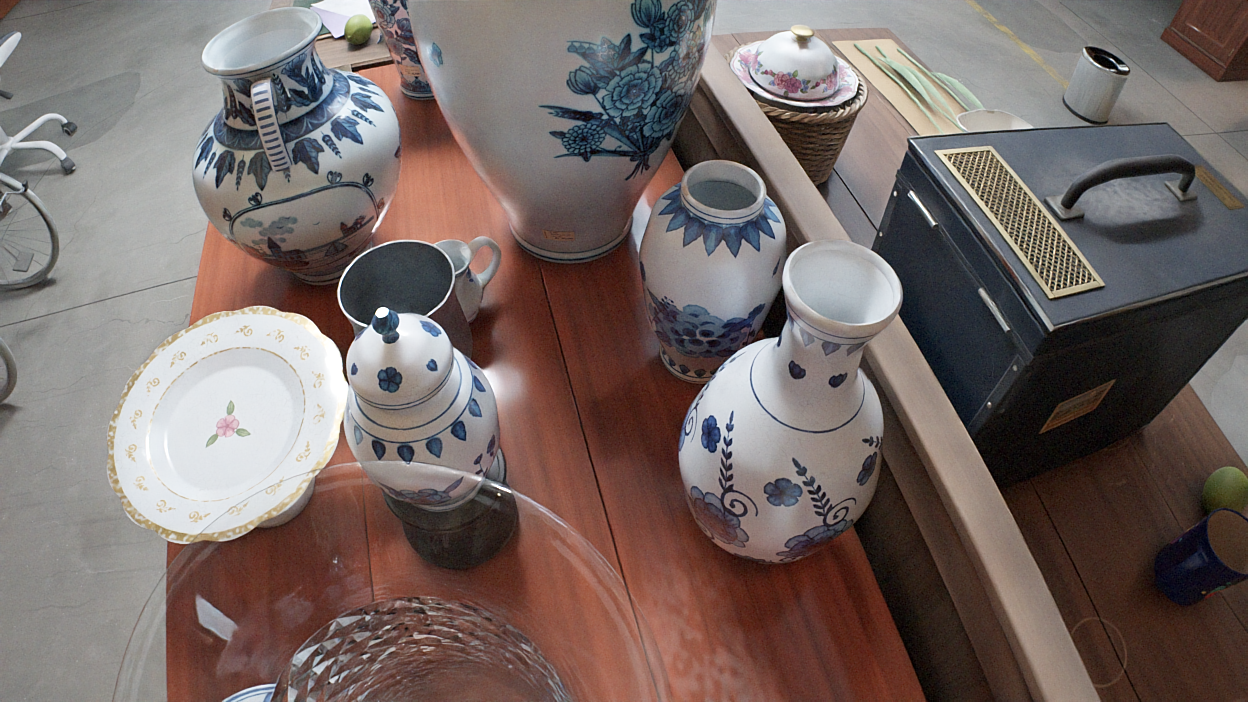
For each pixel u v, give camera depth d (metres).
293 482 0.588
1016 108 2.656
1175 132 0.658
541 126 0.695
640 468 0.768
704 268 0.662
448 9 0.617
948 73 2.788
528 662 0.635
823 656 0.639
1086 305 0.481
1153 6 3.715
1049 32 3.200
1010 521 0.518
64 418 1.633
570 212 0.838
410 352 0.490
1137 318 0.506
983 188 0.561
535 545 0.710
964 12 3.227
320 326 0.881
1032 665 0.444
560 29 0.606
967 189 0.555
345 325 0.882
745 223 0.655
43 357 1.761
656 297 0.719
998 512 0.524
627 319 0.896
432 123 1.155
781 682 0.624
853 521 0.576
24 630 1.262
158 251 2.042
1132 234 0.537
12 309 1.880
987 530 0.514
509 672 0.628
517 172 0.770
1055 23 3.291
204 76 2.736
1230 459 0.764
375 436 0.514
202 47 2.921
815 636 0.652
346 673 0.616
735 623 0.662
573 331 0.883
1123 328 0.512
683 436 0.614
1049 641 0.453
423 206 1.023
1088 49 2.548
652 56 0.656
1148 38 3.354
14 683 1.191
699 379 0.830
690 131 1.058
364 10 1.460
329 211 0.759
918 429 0.574
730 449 0.543
